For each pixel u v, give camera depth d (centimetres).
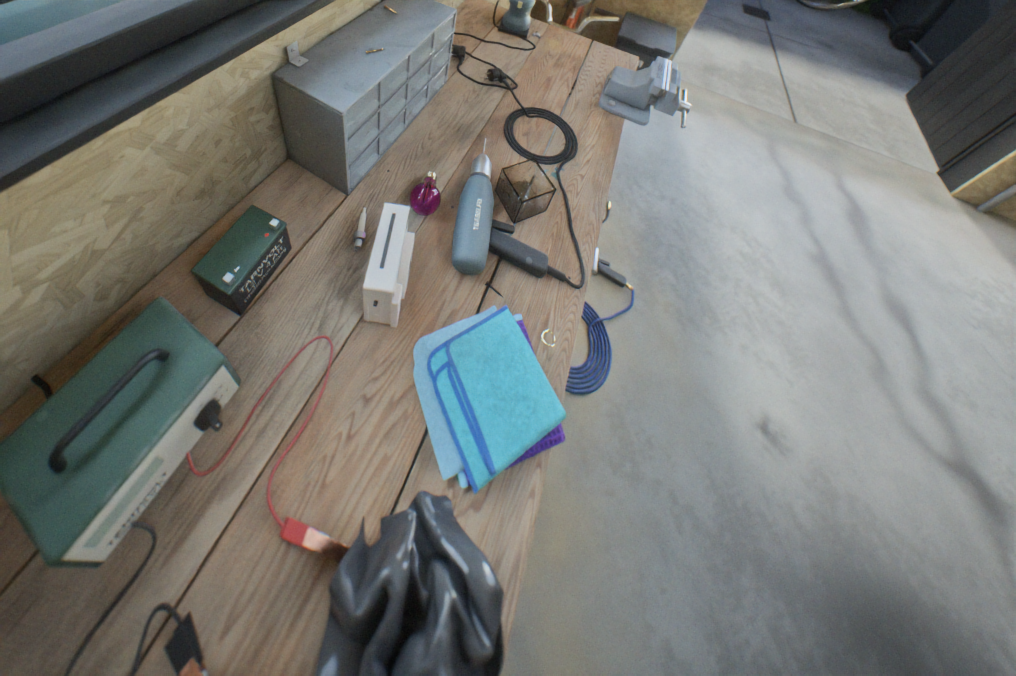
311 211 72.8
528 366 55.6
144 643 37.1
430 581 39.4
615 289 152.0
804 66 298.3
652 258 163.6
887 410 130.5
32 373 50.1
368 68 71.4
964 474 119.7
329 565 41.7
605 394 125.6
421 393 53.6
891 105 270.2
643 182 194.4
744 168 209.1
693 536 103.7
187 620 37.9
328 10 76.2
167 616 38.4
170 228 61.4
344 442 49.2
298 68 69.3
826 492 113.2
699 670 88.0
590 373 128.9
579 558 98.7
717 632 92.2
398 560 38.6
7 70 41.1
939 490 116.2
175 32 54.4
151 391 42.8
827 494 112.9
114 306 57.5
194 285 61.1
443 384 53.6
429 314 61.5
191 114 57.0
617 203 183.1
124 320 56.6
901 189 209.6
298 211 72.5
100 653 36.4
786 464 117.1
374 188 78.1
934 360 144.3
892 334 150.0
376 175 80.5
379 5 89.4
